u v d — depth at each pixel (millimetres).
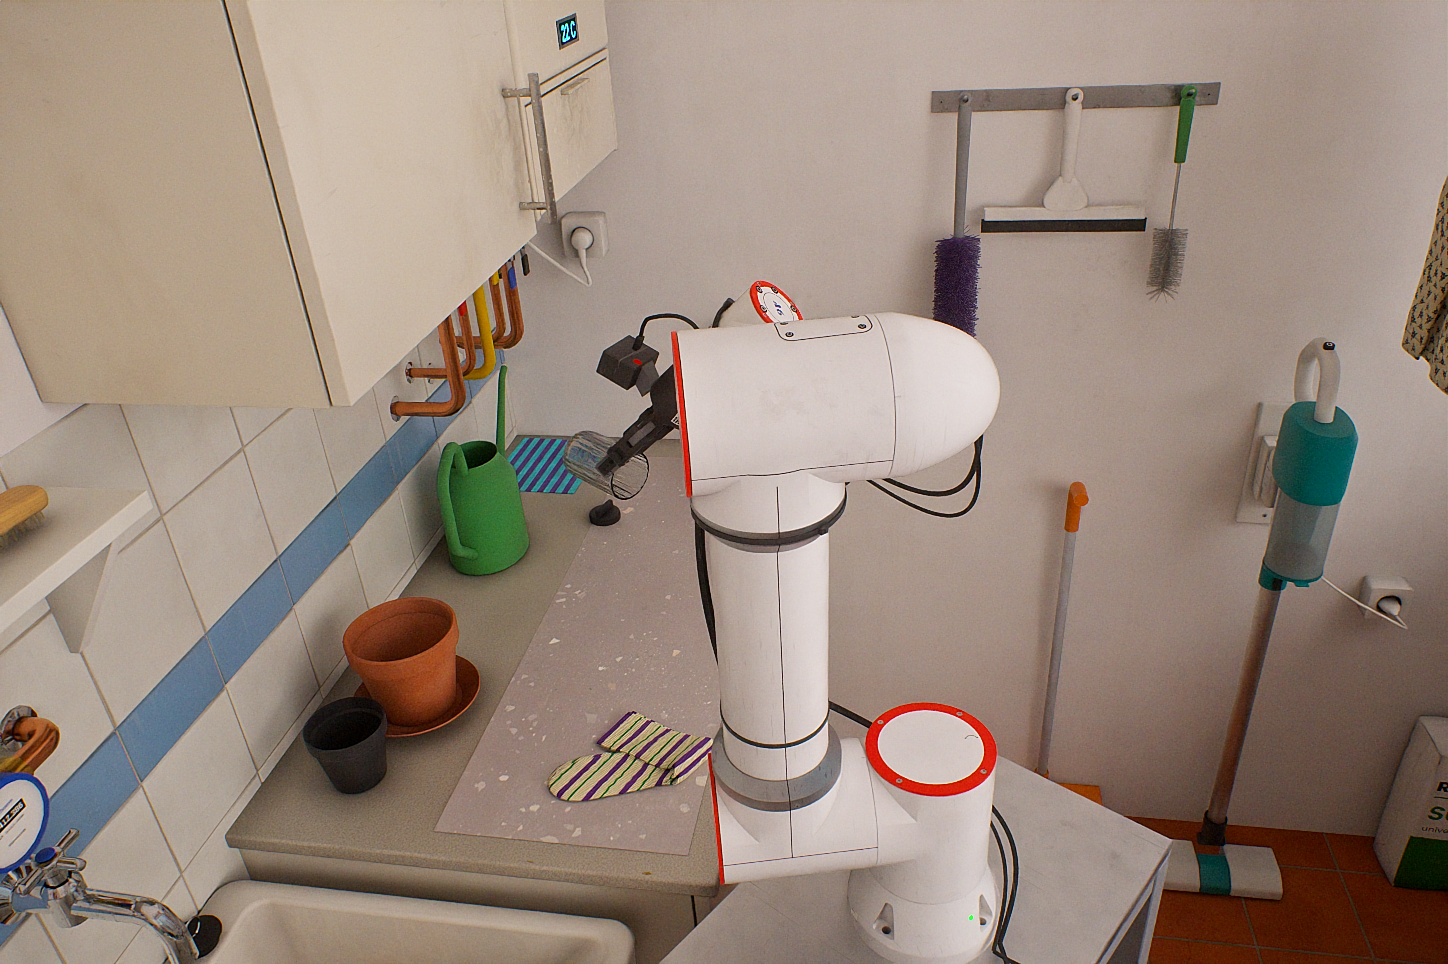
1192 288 1737
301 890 1204
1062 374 1848
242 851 1257
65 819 995
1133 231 1670
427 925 1168
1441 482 1829
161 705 1118
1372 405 1783
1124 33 1570
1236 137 1615
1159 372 1817
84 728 1014
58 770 985
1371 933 2041
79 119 813
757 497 723
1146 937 1164
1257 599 1876
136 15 765
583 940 1135
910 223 1762
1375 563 1926
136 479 1071
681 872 1145
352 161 892
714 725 1339
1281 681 2084
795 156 1739
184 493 1142
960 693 2233
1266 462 1811
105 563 929
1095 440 1898
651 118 1748
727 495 730
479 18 1134
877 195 1748
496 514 1629
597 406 2036
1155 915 1166
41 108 813
